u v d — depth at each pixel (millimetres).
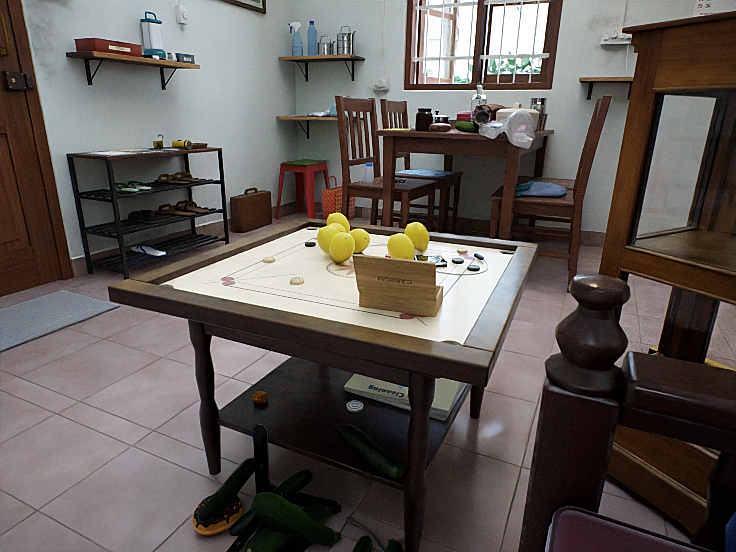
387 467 925
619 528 443
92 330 1885
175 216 2749
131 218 2599
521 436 1306
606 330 432
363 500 1080
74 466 1167
